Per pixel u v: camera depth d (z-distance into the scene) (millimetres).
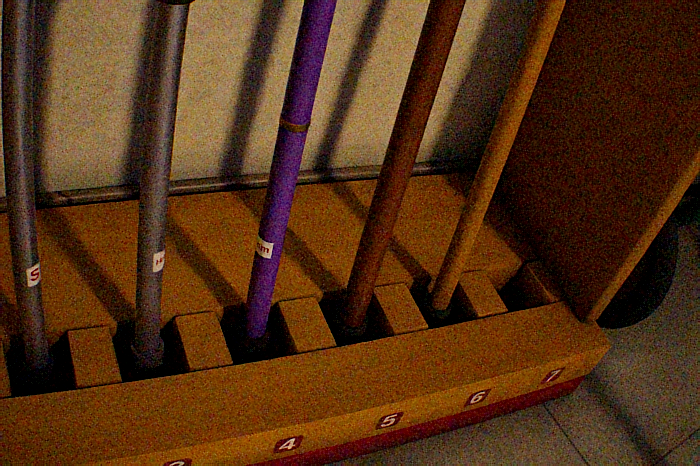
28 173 392
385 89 697
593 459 678
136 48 551
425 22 460
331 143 721
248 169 700
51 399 476
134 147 623
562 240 699
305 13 414
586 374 704
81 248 580
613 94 618
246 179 697
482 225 748
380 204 540
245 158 689
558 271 708
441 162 805
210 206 658
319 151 722
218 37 578
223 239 634
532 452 666
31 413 462
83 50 530
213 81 608
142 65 566
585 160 660
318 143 714
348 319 610
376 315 638
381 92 698
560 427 697
